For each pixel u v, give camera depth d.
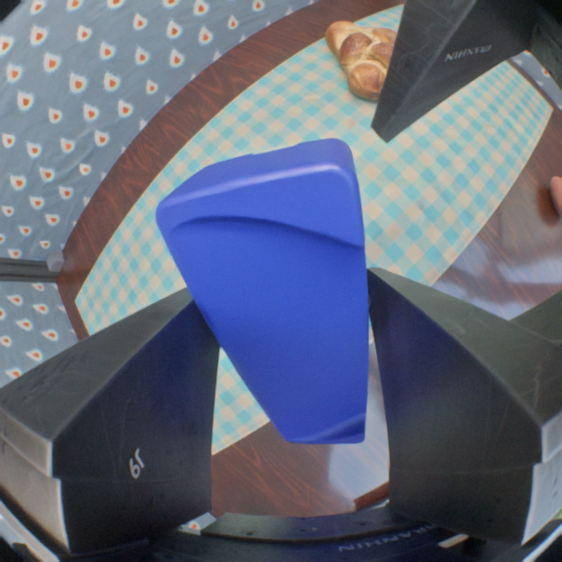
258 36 0.383
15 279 0.372
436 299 0.058
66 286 0.489
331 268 0.070
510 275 0.273
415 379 0.054
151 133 0.431
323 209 0.051
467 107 0.284
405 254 0.316
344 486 0.322
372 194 0.328
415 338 0.056
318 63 0.350
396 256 0.319
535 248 0.258
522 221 0.266
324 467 0.332
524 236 0.265
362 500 0.312
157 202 0.414
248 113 0.377
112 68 0.269
